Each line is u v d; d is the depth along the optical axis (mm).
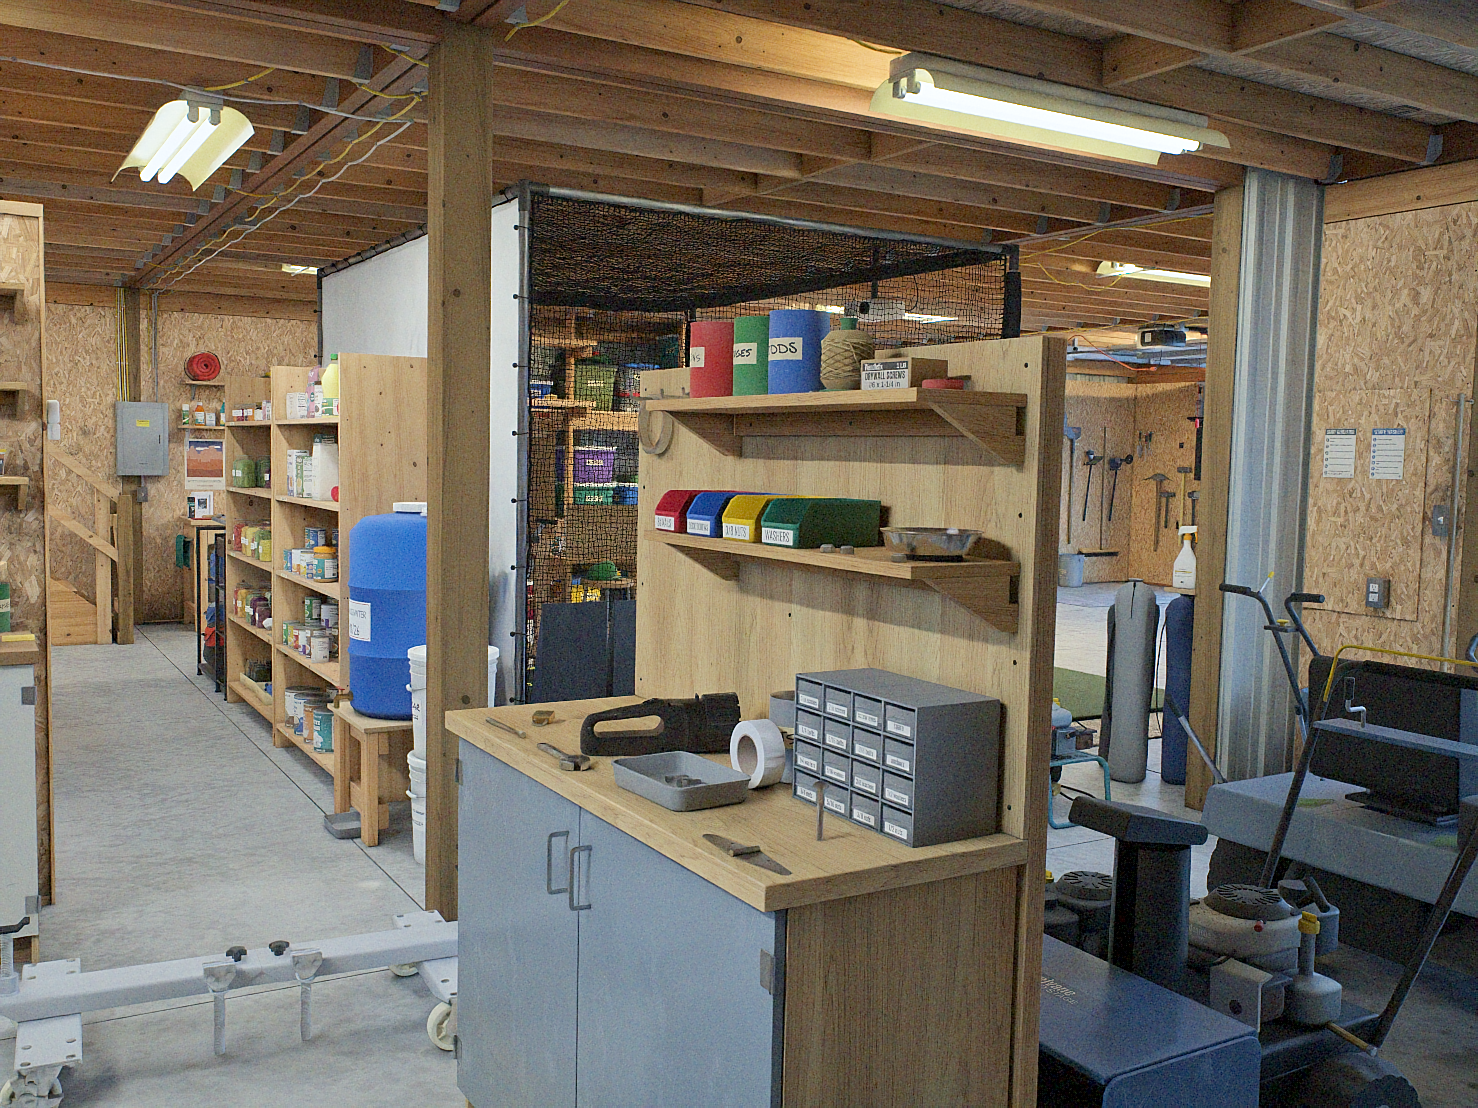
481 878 2659
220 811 5208
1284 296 5419
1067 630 11309
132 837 4843
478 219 3694
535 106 4512
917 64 3791
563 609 4729
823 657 2336
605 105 4643
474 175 3679
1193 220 6815
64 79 4511
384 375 5250
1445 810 3414
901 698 1912
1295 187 5383
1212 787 3788
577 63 3822
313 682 6368
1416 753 3340
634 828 2004
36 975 3209
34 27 3757
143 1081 3005
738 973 1797
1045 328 12021
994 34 3909
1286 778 3899
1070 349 12601
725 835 1905
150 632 9992
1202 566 5498
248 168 5646
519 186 4855
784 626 2443
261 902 4190
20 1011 2945
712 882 1803
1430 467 5116
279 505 6223
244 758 6088
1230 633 5407
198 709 7173
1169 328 11169
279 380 6179
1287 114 4597
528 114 4942
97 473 10149
